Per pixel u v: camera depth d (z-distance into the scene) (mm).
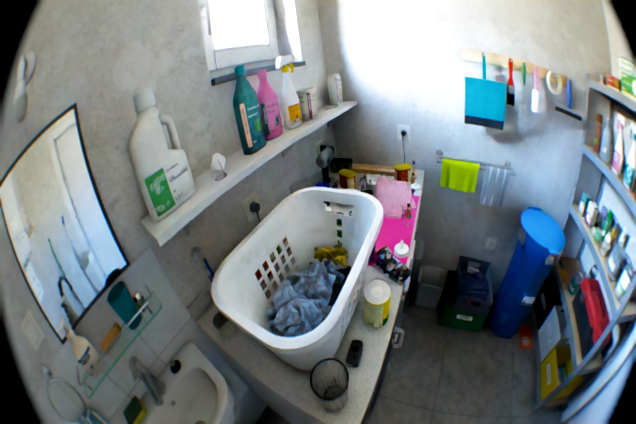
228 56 754
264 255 594
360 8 986
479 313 1071
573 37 308
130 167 413
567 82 468
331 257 635
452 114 1021
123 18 267
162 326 519
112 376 310
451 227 1316
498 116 806
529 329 990
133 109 390
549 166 757
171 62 463
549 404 441
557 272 780
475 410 788
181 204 465
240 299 503
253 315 534
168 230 388
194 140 599
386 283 548
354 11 1010
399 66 1055
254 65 915
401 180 1147
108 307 347
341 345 533
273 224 628
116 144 362
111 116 332
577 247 725
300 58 1036
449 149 1118
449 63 902
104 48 249
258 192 903
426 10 822
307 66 1094
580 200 639
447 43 855
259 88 713
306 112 947
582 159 557
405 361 1219
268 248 608
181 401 472
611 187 340
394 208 942
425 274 1564
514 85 702
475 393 873
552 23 389
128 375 368
